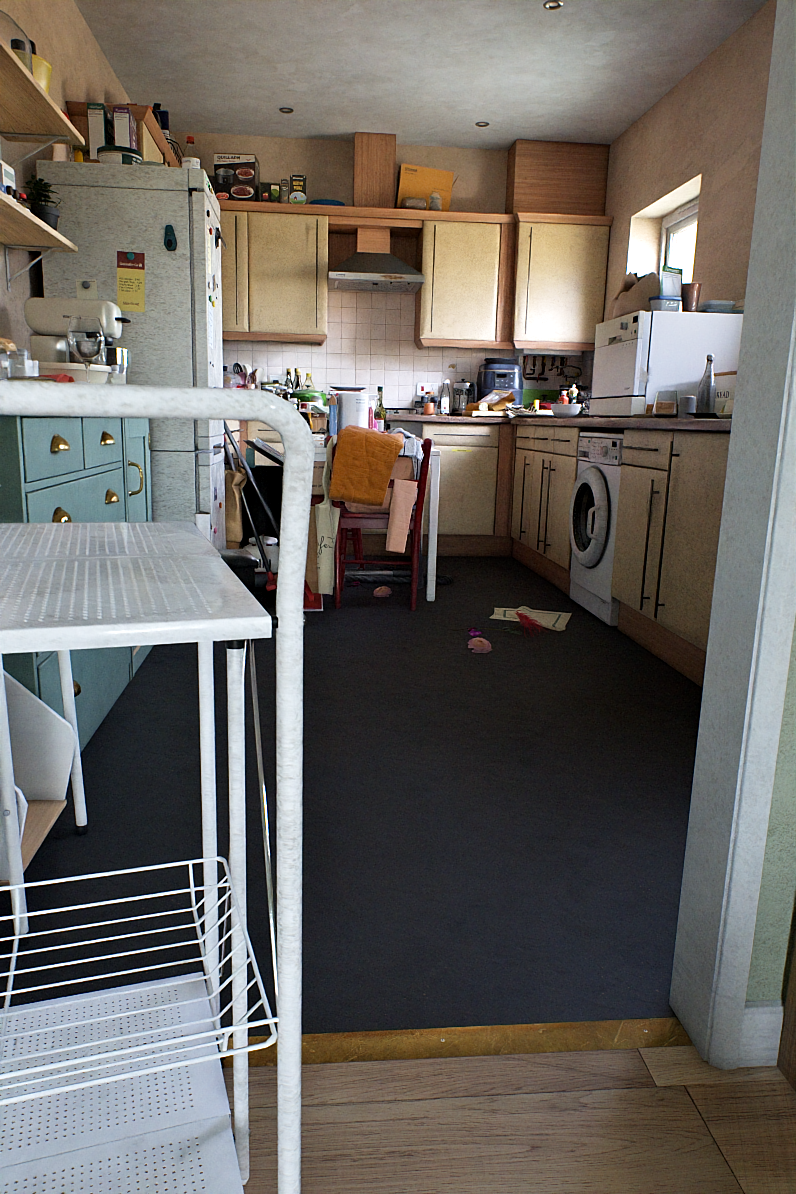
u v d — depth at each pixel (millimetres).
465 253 5408
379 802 1992
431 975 1376
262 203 5210
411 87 4577
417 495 3908
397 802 1994
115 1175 832
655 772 2204
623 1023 1274
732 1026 1176
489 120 5049
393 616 3870
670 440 3070
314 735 2400
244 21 3859
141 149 3681
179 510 3357
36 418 1835
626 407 3638
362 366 5799
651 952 1451
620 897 1617
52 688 1956
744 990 1165
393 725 2494
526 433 5095
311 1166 1020
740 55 3782
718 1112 1116
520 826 1891
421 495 3896
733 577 1127
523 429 5168
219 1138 877
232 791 825
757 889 1132
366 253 5451
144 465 3085
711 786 1186
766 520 1047
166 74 4486
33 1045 997
